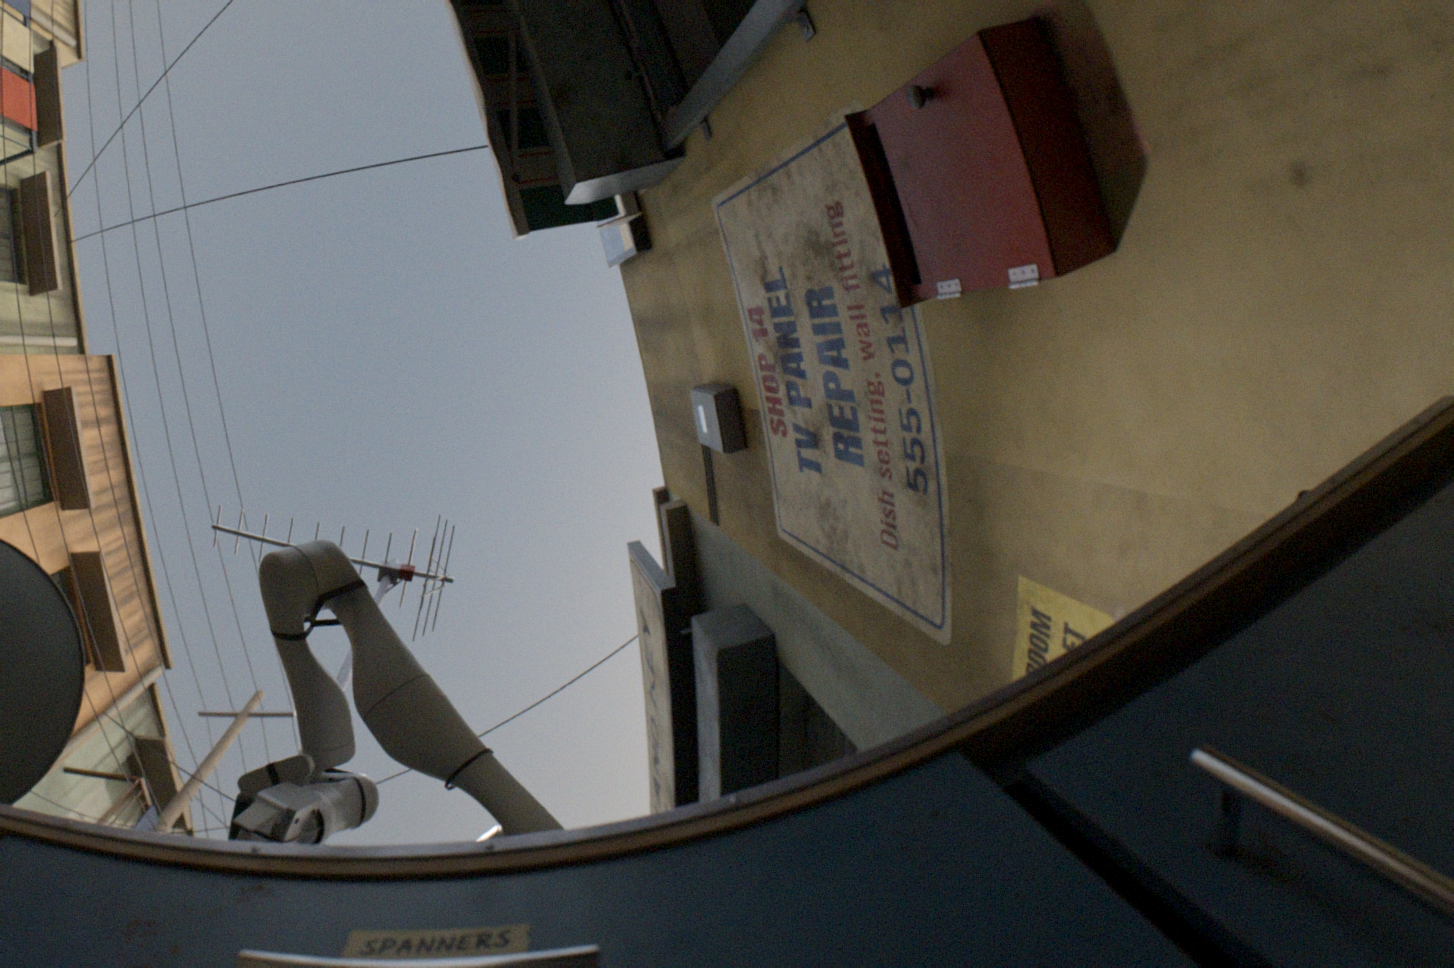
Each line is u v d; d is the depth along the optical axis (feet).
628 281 9.323
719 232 5.397
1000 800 0.358
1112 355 1.221
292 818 1.597
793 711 4.567
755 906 0.443
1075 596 1.280
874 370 3.098
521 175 7.713
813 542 4.059
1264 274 0.571
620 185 6.620
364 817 2.072
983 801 0.376
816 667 3.872
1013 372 1.831
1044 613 1.451
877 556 3.067
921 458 2.607
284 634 2.356
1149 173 0.990
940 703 2.120
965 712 0.537
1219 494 0.678
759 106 4.064
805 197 3.687
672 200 6.553
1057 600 1.384
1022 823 0.303
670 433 8.301
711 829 0.615
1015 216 1.472
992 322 1.973
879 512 3.068
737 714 4.772
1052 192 1.320
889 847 0.412
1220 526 0.654
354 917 0.662
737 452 5.738
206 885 0.778
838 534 3.637
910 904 0.312
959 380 2.253
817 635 3.909
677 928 0.466
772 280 4.451
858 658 3.193
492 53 8.089
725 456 6.116
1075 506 1.371
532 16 6.523
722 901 0.478
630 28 5.987
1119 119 1.088
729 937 0.414
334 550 2.540
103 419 21.216
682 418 7.616
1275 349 0.532
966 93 1.623
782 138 3.836
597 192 6.762
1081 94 1.250
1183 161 0.838
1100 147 1.203
